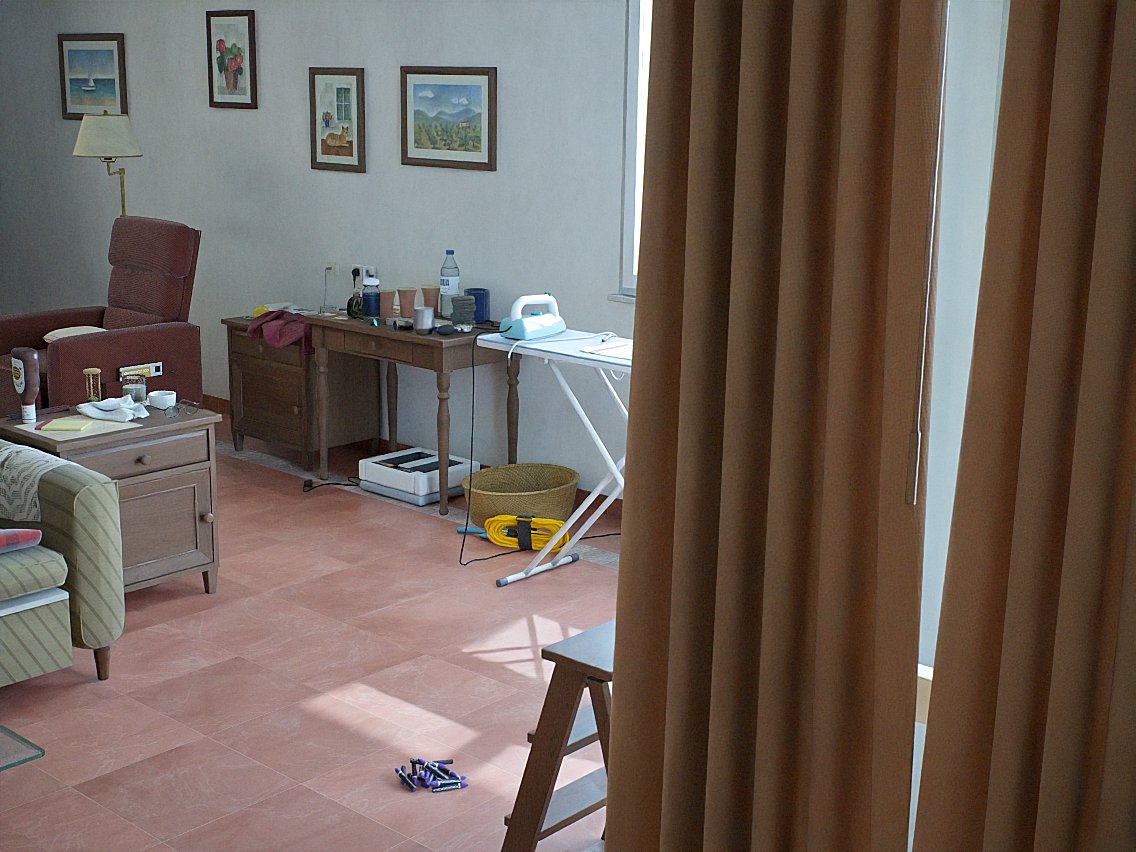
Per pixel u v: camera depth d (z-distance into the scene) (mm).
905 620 2077
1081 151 1778
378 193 6681
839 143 2078
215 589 5066
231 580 5195
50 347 6368
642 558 2374
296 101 6957
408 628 4772
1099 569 1847
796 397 2105
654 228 2236
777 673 2196
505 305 6265
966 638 2000
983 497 1946
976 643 1997
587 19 5729
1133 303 1809
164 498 4860
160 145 7740
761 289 2137
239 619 4827
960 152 2678
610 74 5697
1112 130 1740
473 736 4001
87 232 8341
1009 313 1880
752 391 2162
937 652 2053
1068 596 1864
